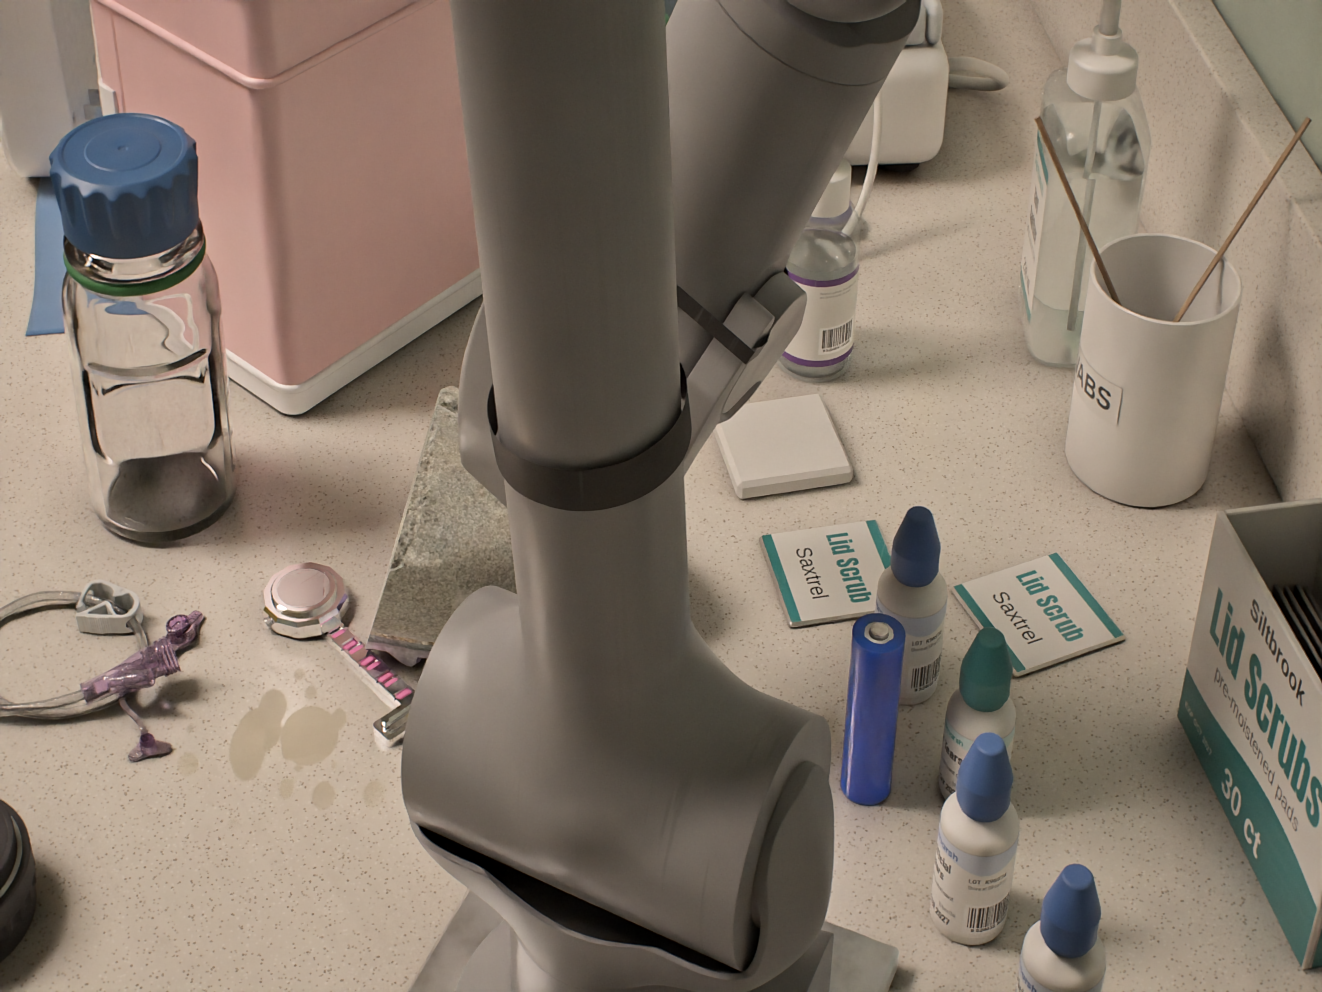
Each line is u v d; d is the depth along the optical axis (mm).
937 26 1005
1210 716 745
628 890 563
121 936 698
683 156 627
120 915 704
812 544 840
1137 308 877
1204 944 699
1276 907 706
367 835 730
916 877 719
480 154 445
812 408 895
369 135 865
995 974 689
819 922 577
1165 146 978
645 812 551
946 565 835
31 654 795
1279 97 898
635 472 491
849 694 722
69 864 720
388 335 921
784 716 563
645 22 426
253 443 888
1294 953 695
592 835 558
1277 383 863
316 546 841
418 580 750
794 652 799
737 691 562
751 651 799
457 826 586
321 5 816
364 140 864
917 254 997
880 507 861
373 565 833
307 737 763
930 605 754
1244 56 924
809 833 562
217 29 811
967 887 682
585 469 489
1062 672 792
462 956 680
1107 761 759
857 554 836
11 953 692
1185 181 955
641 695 541
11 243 997
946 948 697
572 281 455
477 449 722
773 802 553
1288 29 885
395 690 777
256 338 887
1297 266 836
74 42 1002
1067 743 765
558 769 555
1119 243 855
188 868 719
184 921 702
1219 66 917
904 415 906
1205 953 696
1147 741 766
